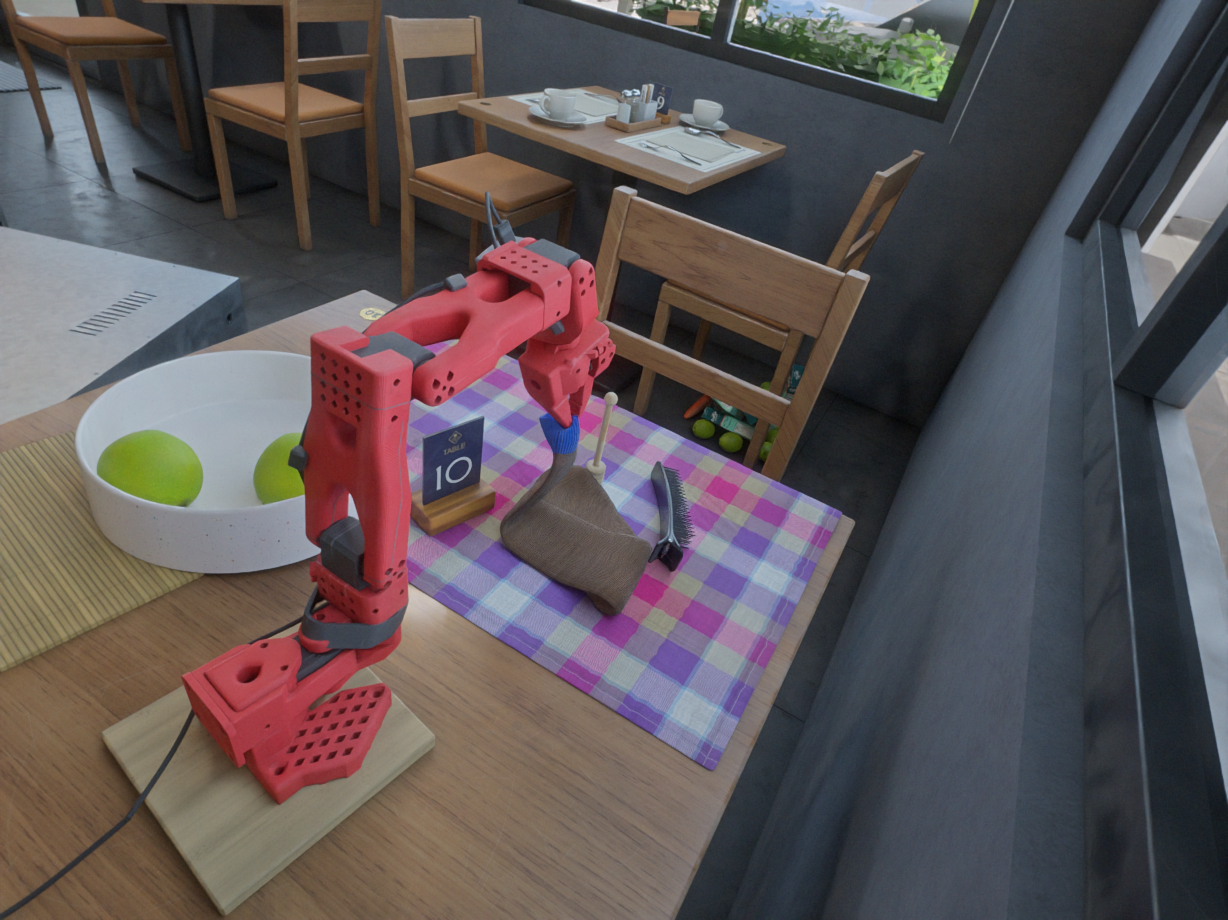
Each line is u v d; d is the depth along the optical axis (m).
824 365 1.043
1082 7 1.722
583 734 0.487
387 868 0.401
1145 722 0.323
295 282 2.458
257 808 0.402
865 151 2.109
